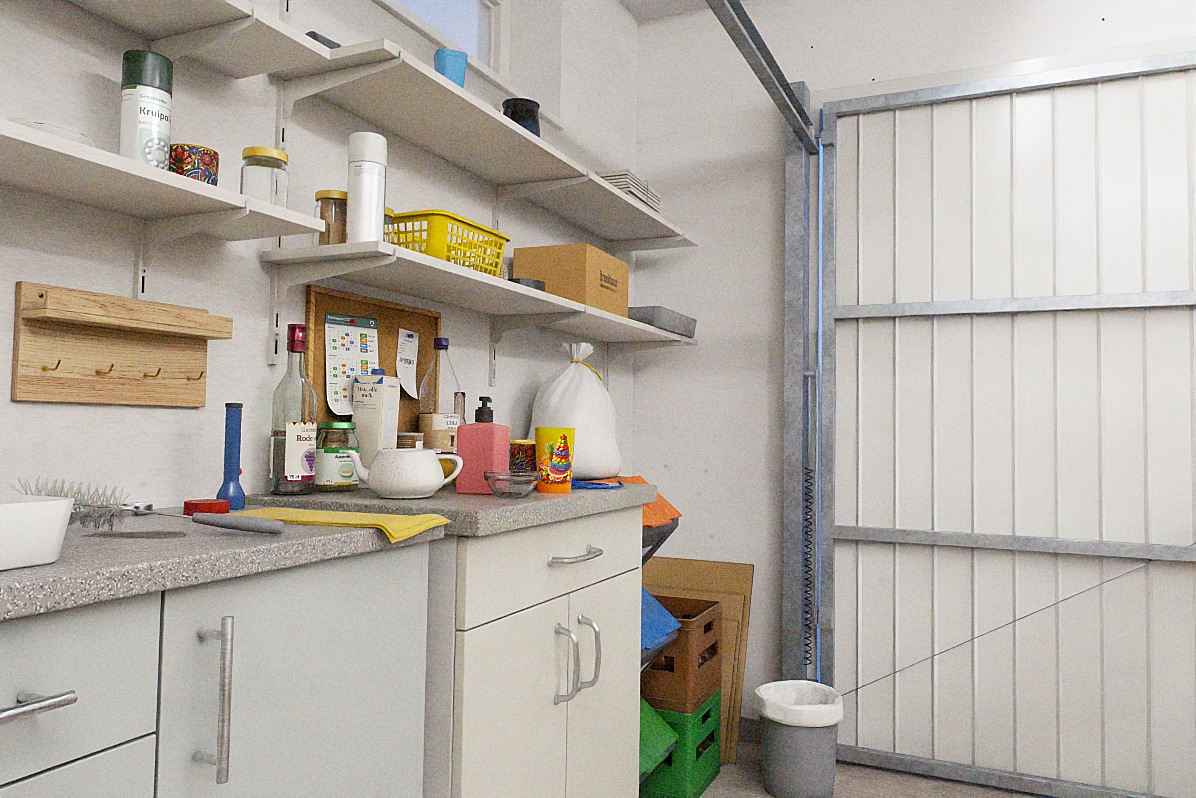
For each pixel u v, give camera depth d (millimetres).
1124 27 2509
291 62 1401
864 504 2734
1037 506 2530
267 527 1025
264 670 986
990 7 2664
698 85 3054
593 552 1620
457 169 2101
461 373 2113
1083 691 2459
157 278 1350
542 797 1521
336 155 1717
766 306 2914
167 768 871
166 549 911
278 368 1576
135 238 1314
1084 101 2528
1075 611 2476
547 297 1950
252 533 1054
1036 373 2547
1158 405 2416
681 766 2366
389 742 1187
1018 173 2593
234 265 1486
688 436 3007
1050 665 2496
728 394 2954
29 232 1172
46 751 760
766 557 2873
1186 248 2405
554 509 1503
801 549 2718
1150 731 2380
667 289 3066
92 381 1237
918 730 2636
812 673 2781
